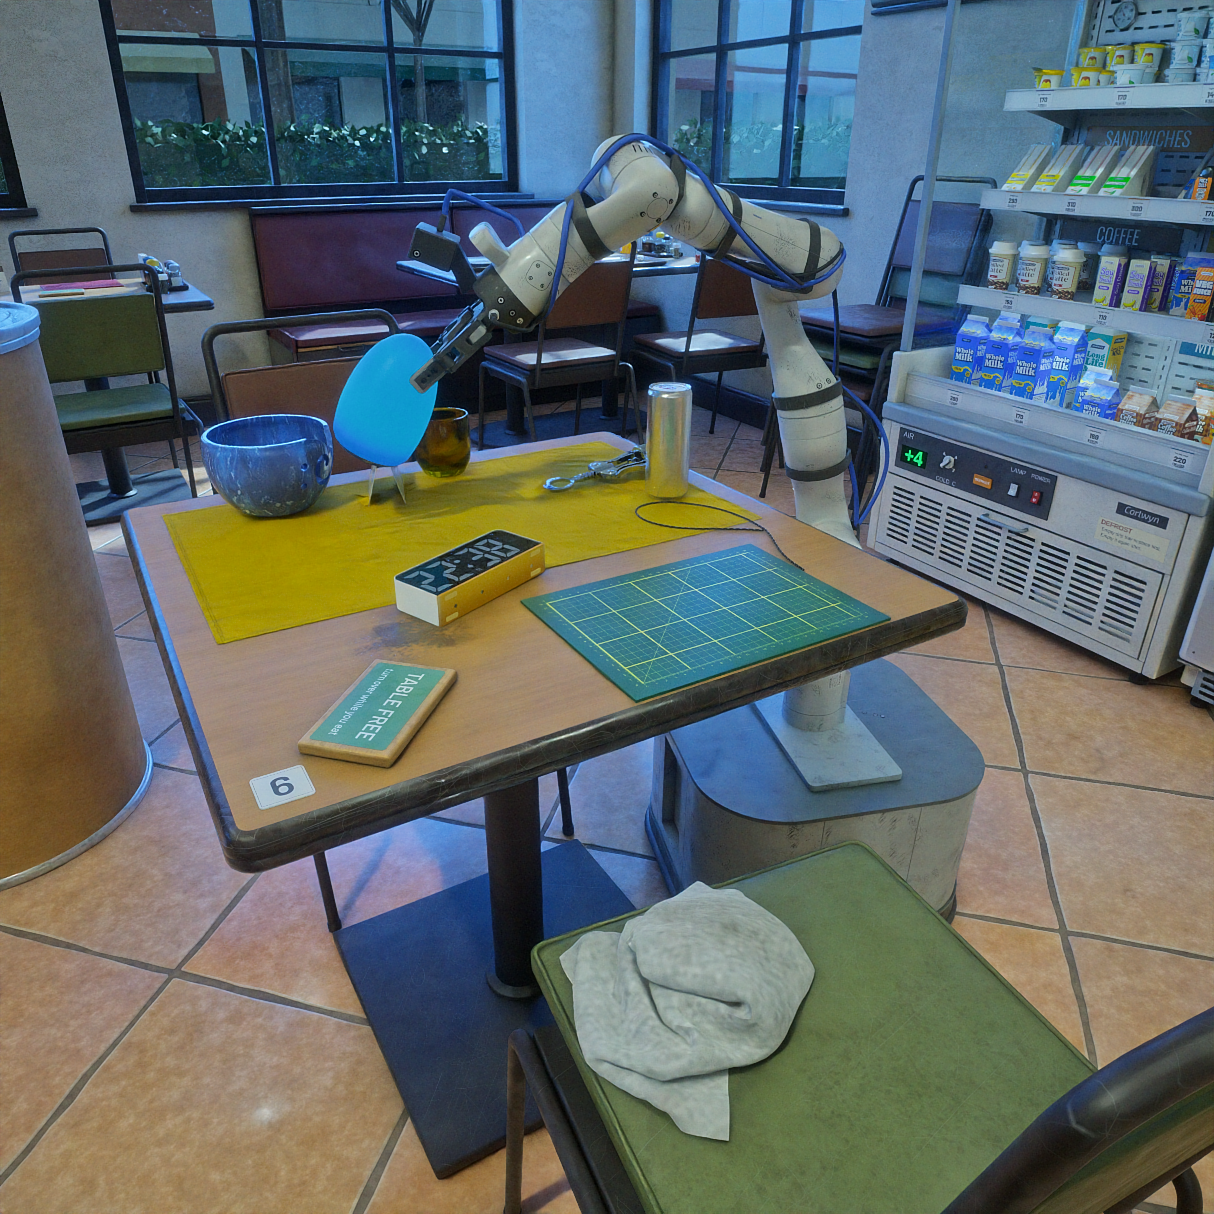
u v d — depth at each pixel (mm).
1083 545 2165
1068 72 2440
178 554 1046
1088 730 1997
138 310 2417
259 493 1098
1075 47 2408
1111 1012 1337
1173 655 2092
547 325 3103
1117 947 1448
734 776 1365
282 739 720
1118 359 2484
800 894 913
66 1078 1235
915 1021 780
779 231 1084
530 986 1338
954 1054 752
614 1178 704
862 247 3425
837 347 1258
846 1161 670
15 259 3444
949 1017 783
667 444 1163
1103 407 2209
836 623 892
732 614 909
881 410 2842
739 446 3907
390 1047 1259
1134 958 1427
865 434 2837
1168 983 1383
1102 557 2129
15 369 1390
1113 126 2399
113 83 3521
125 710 1739
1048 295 2421
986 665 2251
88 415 2573
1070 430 2165
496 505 1191
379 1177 1122
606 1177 705
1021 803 1773
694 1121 687
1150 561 2031
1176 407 2081
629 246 3779
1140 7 2273
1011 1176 314
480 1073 1224
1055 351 2364
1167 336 2067
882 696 1565
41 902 1529
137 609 2514
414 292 4351
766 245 1079
